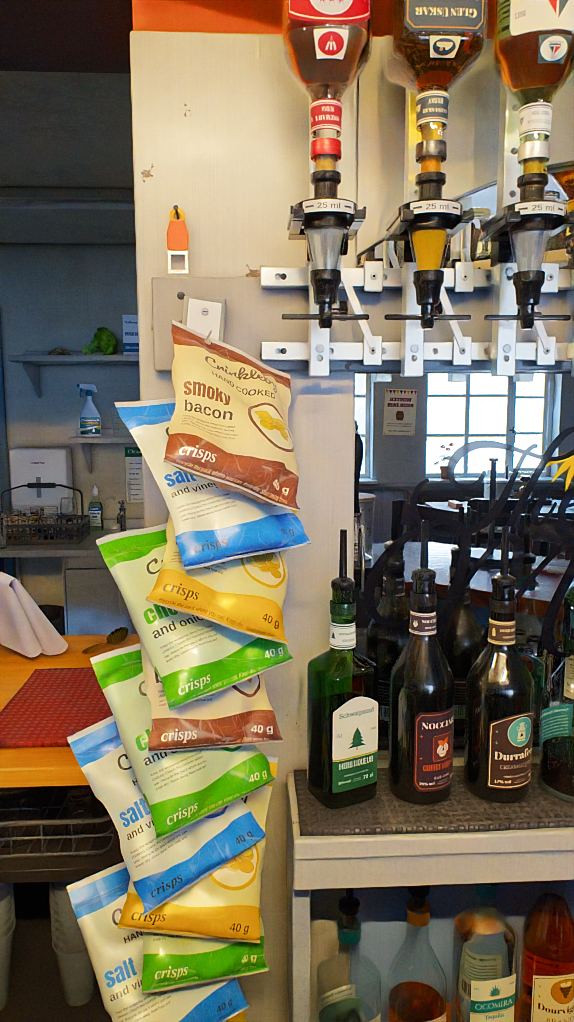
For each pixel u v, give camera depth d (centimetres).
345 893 101.3
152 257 88.6
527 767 89.5
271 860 100.1
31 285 377.5
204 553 70.6
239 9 88.4
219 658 74.4
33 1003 117.8
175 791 74.1
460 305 89.2
